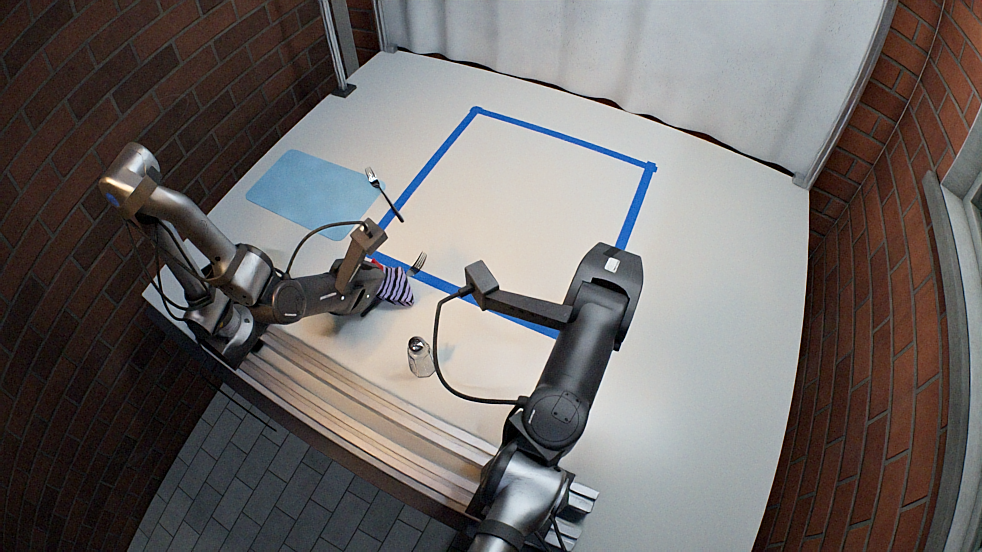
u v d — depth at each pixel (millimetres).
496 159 1191
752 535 658
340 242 1048
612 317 519
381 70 1449
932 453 437
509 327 923
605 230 1056
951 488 314
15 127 601
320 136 1265
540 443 439
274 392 803
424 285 981
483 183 1143
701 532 676
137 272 1146
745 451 755
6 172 613
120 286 1093
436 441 757
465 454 744
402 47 1547
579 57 1252
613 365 872
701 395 827
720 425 790
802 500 831
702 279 977
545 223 1070
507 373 869
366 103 1345
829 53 865
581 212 1087
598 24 1144
